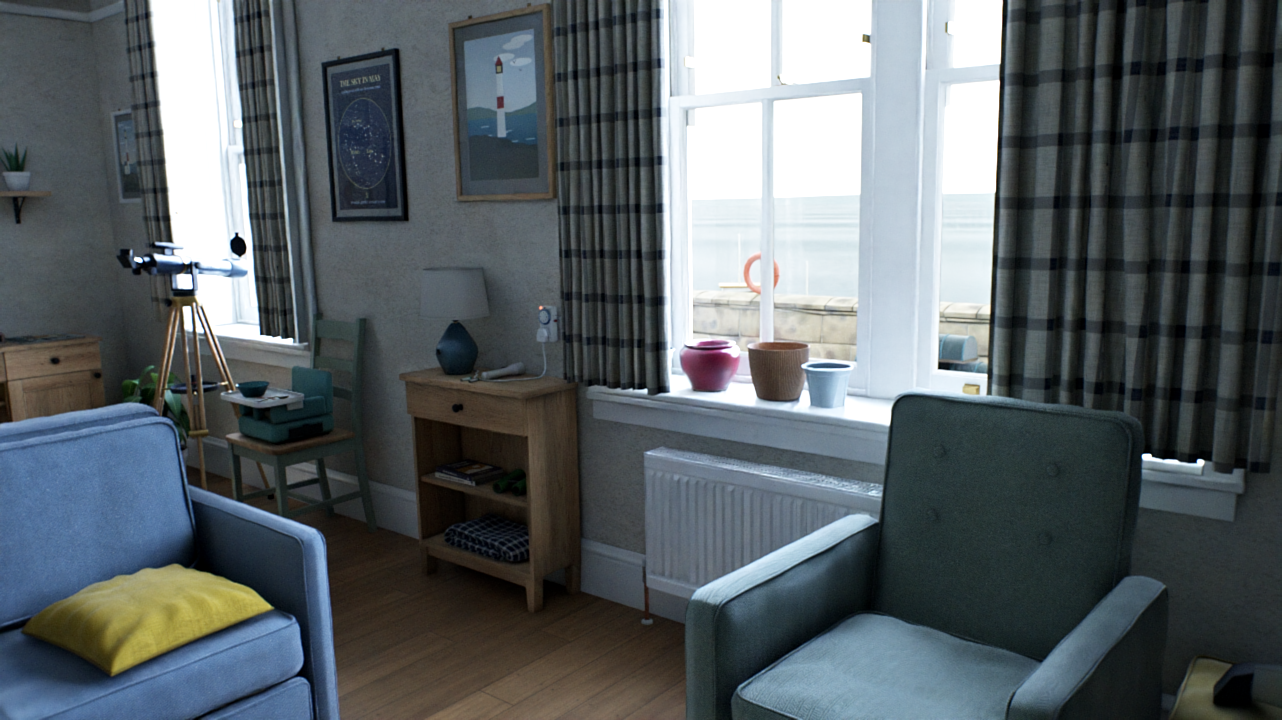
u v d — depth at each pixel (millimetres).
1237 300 1954
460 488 3444
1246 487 2099
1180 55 1964
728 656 1921
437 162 3636
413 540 4016
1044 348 2219
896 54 2727
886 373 2891
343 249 4100
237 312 5258
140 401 4765
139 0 4627
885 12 2729
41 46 5131
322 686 2319
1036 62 2187
